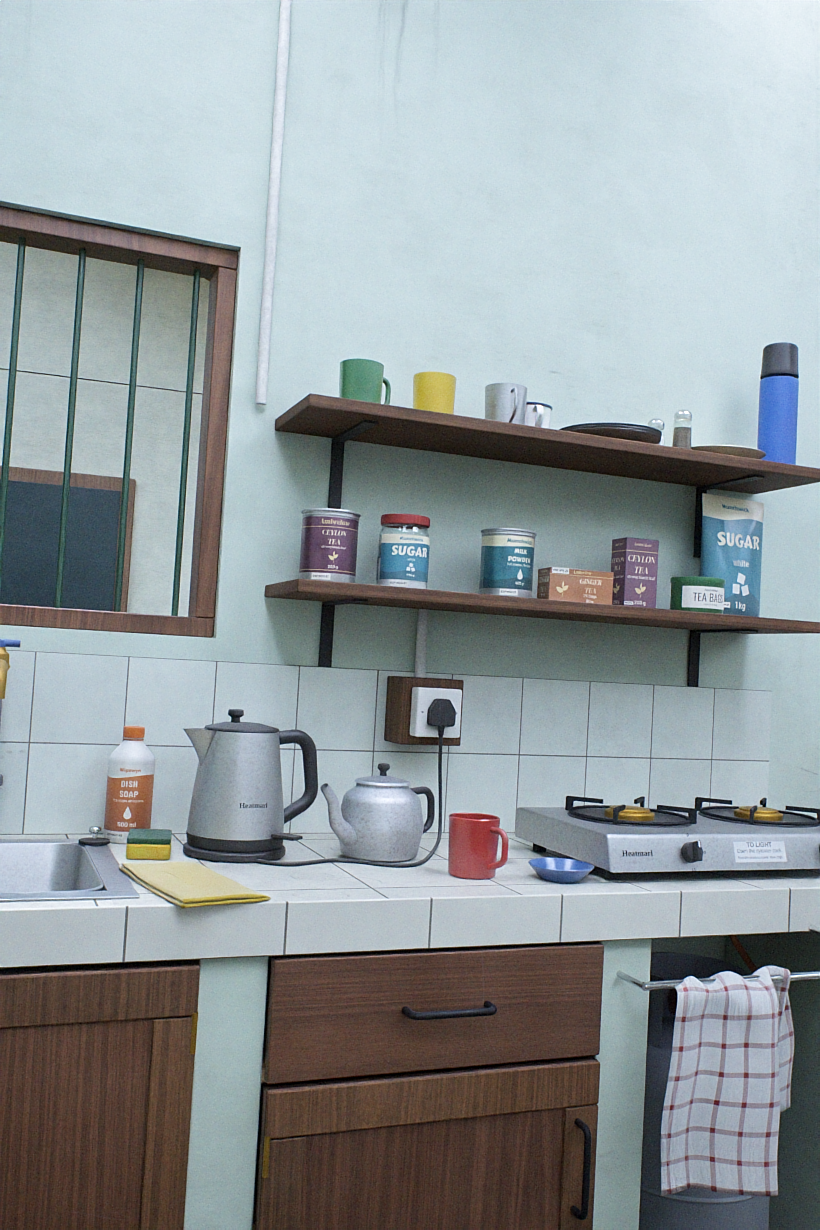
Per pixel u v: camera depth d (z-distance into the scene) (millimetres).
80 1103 1301
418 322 2077
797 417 2218
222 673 1915
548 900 1535
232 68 1957
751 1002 1564
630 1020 1600
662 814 1927
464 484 2103
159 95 1908
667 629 2264
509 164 2156
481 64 2138
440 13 2109
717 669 2307
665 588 2265
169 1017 1341
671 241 2291
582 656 2189
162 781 1873
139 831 1691
